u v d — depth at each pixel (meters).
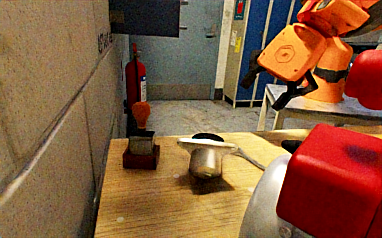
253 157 0.439
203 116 2.994
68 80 0.256
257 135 0.532
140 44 3.098
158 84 3.375
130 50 3.096
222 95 3.722
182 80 3.443
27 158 0.164
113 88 0.862
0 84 0.132
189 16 3.109
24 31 0.162
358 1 0.418
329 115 0.894
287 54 0.460
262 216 0.166
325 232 0.143
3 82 0.133
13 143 0.145
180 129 2.573
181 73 3.396
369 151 0.158
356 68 0.141
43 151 0.181
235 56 3.189
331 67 0.961
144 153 0.384
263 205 0.168
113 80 0.879
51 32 0.211
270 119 3.051
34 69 0.170
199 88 3.561
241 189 0.349
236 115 3.109
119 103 1.210
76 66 0.295
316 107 0.921
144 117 0.356
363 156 0.151
